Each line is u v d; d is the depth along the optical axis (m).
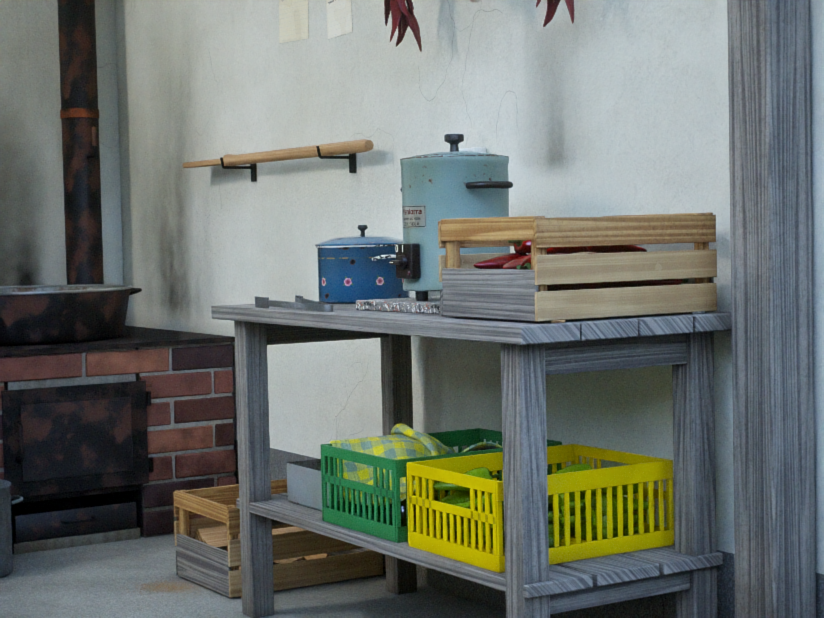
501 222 2.723
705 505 2.882
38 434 4.356
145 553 4.327
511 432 2.681
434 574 3.830
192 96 4.894
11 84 5.218
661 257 2.784
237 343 3.569
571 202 3.311
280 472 4.500
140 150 5.263
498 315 2.743
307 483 3.463
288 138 4.369
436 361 3.780
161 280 5.162
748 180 2.714
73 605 3.734
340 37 4.101
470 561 2.841
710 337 2.877
